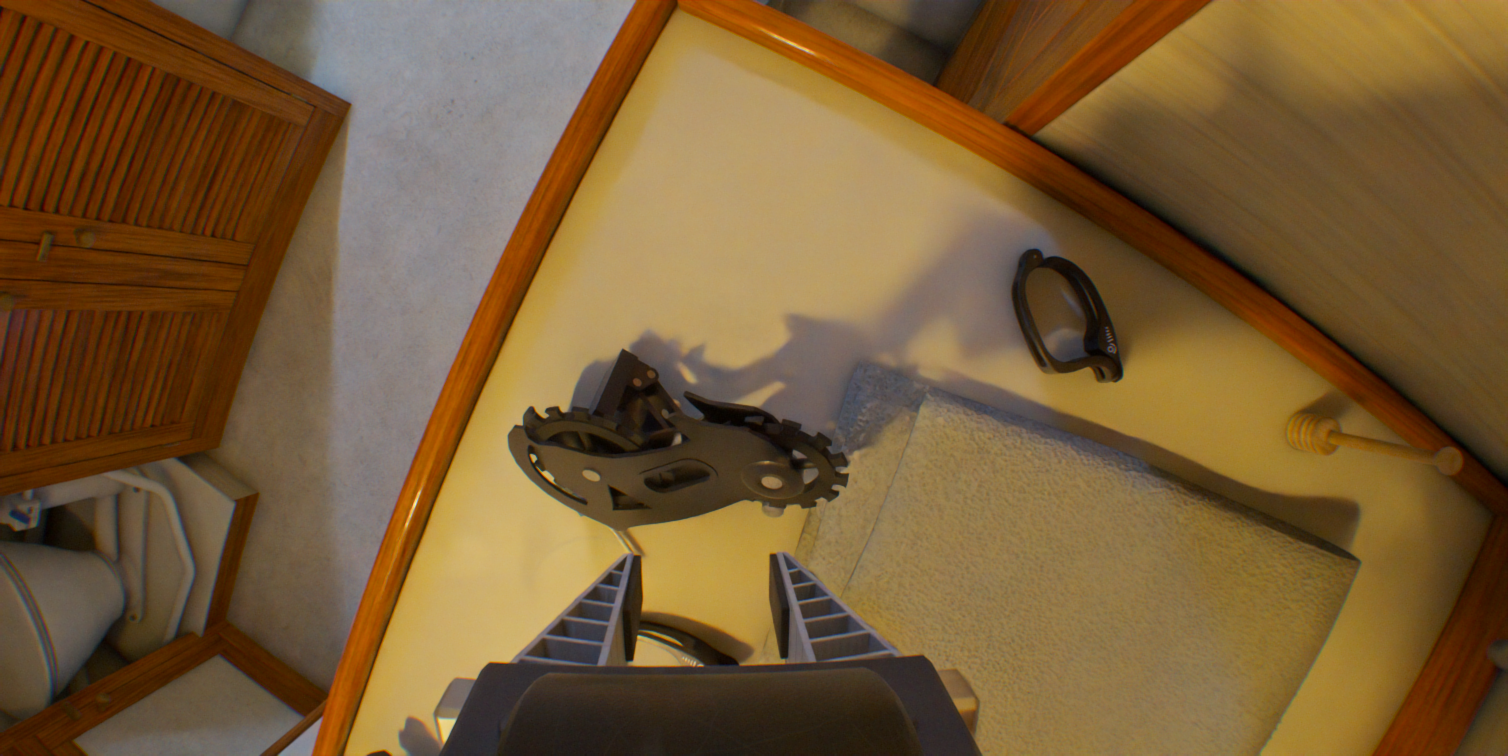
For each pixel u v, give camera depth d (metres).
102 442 0.940
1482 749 0.256
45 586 0.900
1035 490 0.304
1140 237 0.306
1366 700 0.324
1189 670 0.302
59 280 0.745
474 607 0.340
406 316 1.251
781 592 0.168
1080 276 0.303
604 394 0.293
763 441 0.249
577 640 0.137
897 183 0.322
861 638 0.142
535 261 0.324
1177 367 0.320
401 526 0.325
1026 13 0.402
